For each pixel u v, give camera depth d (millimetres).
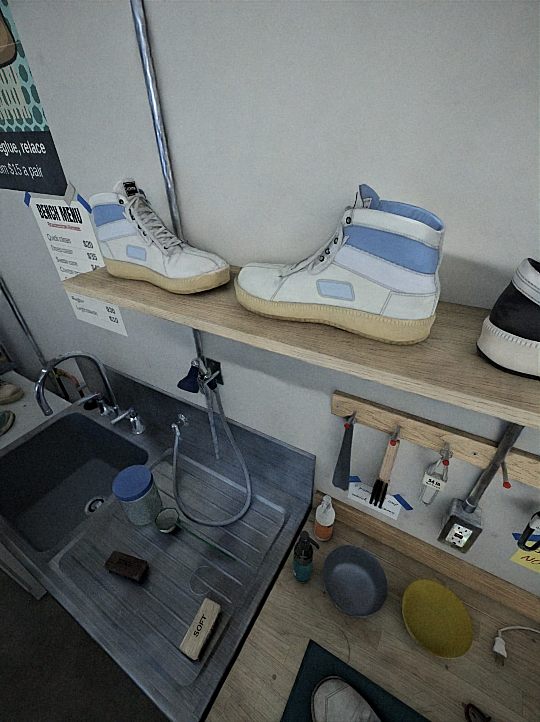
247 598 779
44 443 1291
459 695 633
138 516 967
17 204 992
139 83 577
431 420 620
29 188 912
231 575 826
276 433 902
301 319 451
